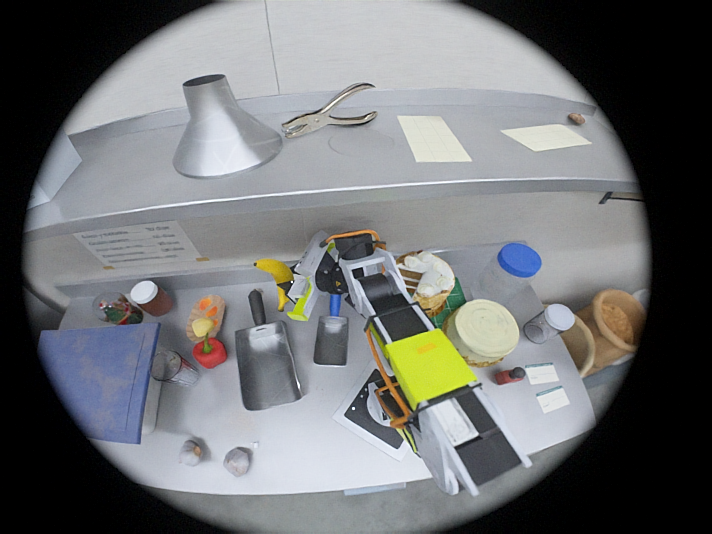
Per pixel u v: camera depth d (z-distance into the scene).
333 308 0.736
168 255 0.729
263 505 1.099
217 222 0.649
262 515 1.067
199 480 0.517
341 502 1.110
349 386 0.652
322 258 0.440
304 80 0.406
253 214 0.640
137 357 0.591
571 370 0.641
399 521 1.038
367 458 0.549
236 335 0.687
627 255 1.009
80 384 0.542
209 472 0.530
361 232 0.417
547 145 0.354
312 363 0.691
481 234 0.790
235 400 0.635
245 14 0.314
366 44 0.368
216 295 0.811
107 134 0.419
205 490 0.503
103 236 0.637
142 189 0.309
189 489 0.502
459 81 0.422
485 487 1.104
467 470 0.199
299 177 0.309
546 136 0.374
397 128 0.385
